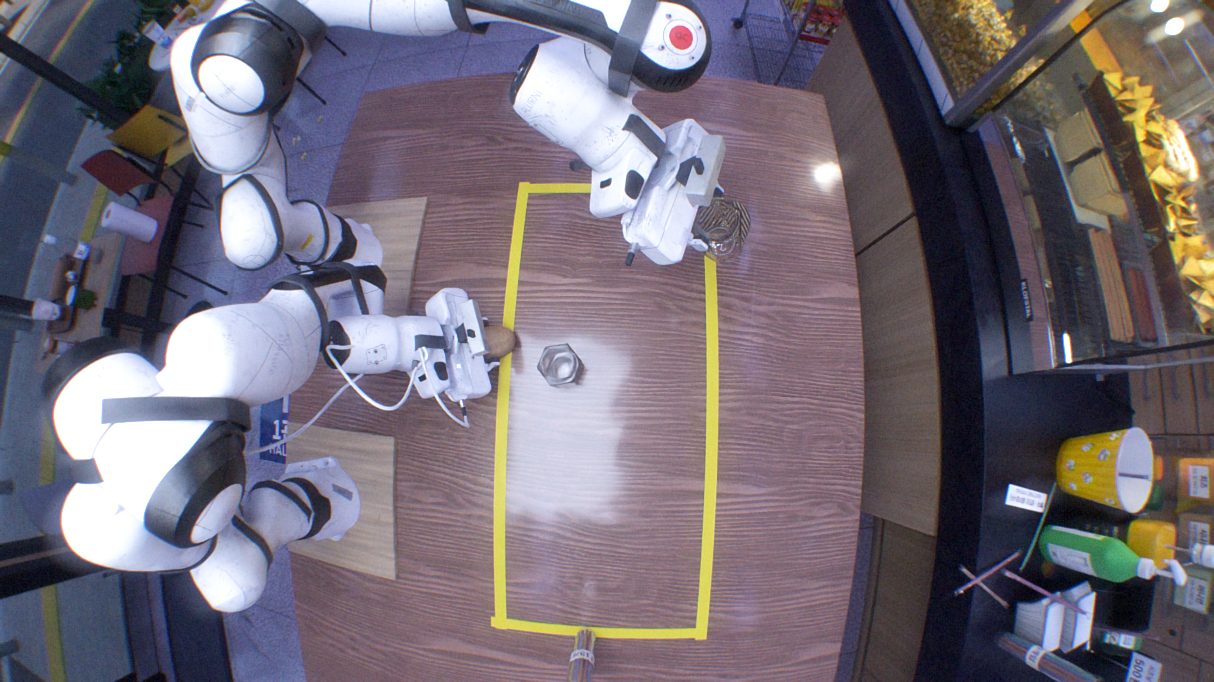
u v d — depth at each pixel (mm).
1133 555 372
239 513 434
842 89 1120
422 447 766
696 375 789
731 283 817
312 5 226
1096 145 453
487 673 691
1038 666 422
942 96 705
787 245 831
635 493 755
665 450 767
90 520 170
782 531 741
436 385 599
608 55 309
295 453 744
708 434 772
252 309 309
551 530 744
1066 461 572
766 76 1644
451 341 661
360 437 752
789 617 711
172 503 189
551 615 716
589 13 266
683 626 712
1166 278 335
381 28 274
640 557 736
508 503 751
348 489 714
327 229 621
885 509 964
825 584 721
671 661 699
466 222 838
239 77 223
